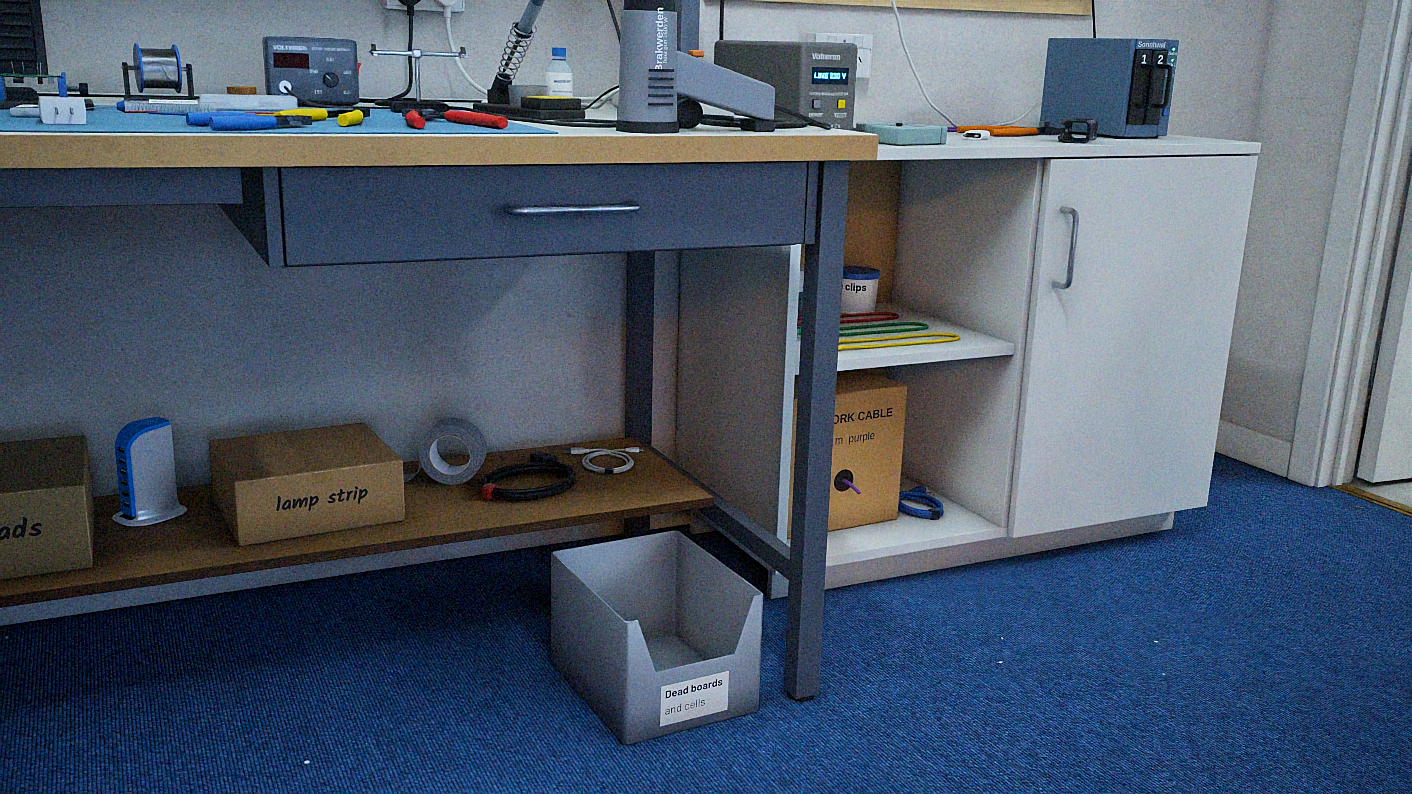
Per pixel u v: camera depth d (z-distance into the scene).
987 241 2.127
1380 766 1.618
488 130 1.348
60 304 1.815
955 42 2.346
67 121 1.232
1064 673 1.828
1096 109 2.222
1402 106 2.462
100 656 1.798
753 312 1.968
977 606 2.038
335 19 1.876
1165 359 2.201
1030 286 2.056
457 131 1.319
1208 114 2.656
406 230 1.337
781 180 1.514
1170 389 2.225
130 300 1.853
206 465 1.958
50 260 1.796
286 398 1.984
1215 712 1.734
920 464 2.364
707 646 1.807
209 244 1.879
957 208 2.193
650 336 2.142
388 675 1.763
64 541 1.565
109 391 1.872
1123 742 1.650
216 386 1.935
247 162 1.216
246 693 1.707
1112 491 2.227
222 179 1.249
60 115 1.229
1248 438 2.795
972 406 2.205
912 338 2.103
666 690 1.611
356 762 1.552
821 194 1.539
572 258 2.129
